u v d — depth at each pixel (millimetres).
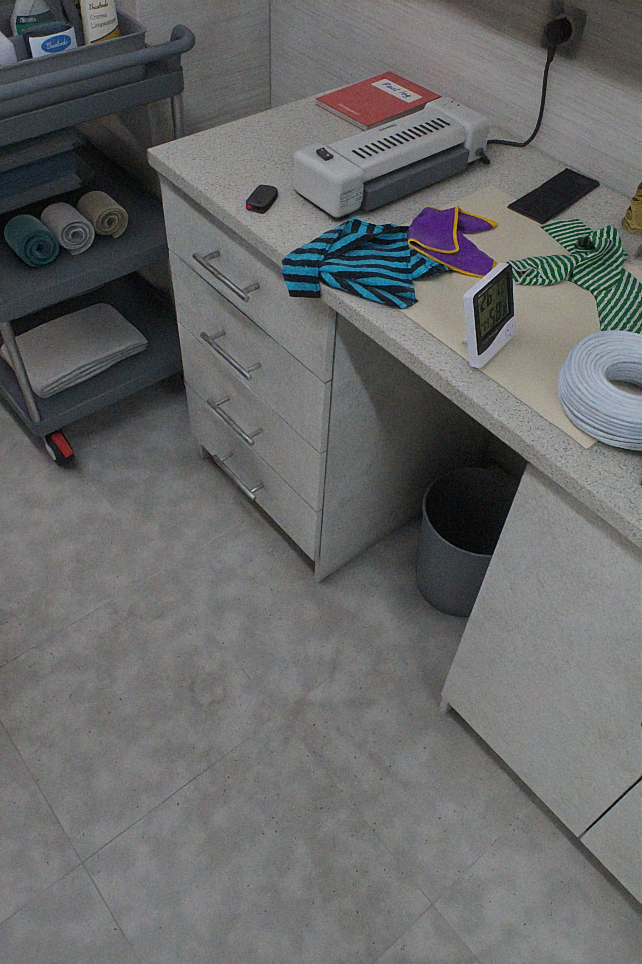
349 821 1484
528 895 1414
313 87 1868
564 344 1083
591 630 1071
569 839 1479
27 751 1545
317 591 1812
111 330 2087
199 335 1644
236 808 1491
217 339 1582
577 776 1284
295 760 1555
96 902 1378
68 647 1694
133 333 2092
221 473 2032
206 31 1783
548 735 1295
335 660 1700
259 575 1834
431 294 1144
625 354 996
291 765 1548
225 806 1492
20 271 1736
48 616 1741
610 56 1266
